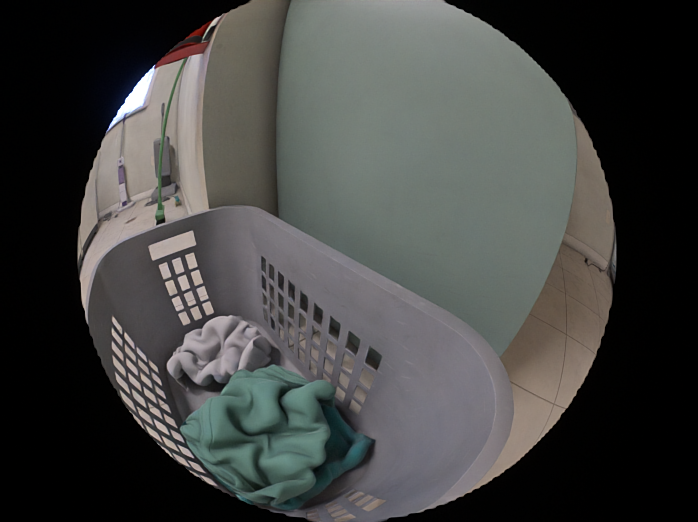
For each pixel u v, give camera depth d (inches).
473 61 5.46
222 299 18.77
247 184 18.83
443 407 6.20
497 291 8.29
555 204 5.43
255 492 3.81
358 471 8.74
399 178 10.53
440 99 7.43
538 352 15.64
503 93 5.33
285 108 15.65
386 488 4.56
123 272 11.02
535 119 4.83
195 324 17.10
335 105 11.81
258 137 17.55
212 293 17.98
